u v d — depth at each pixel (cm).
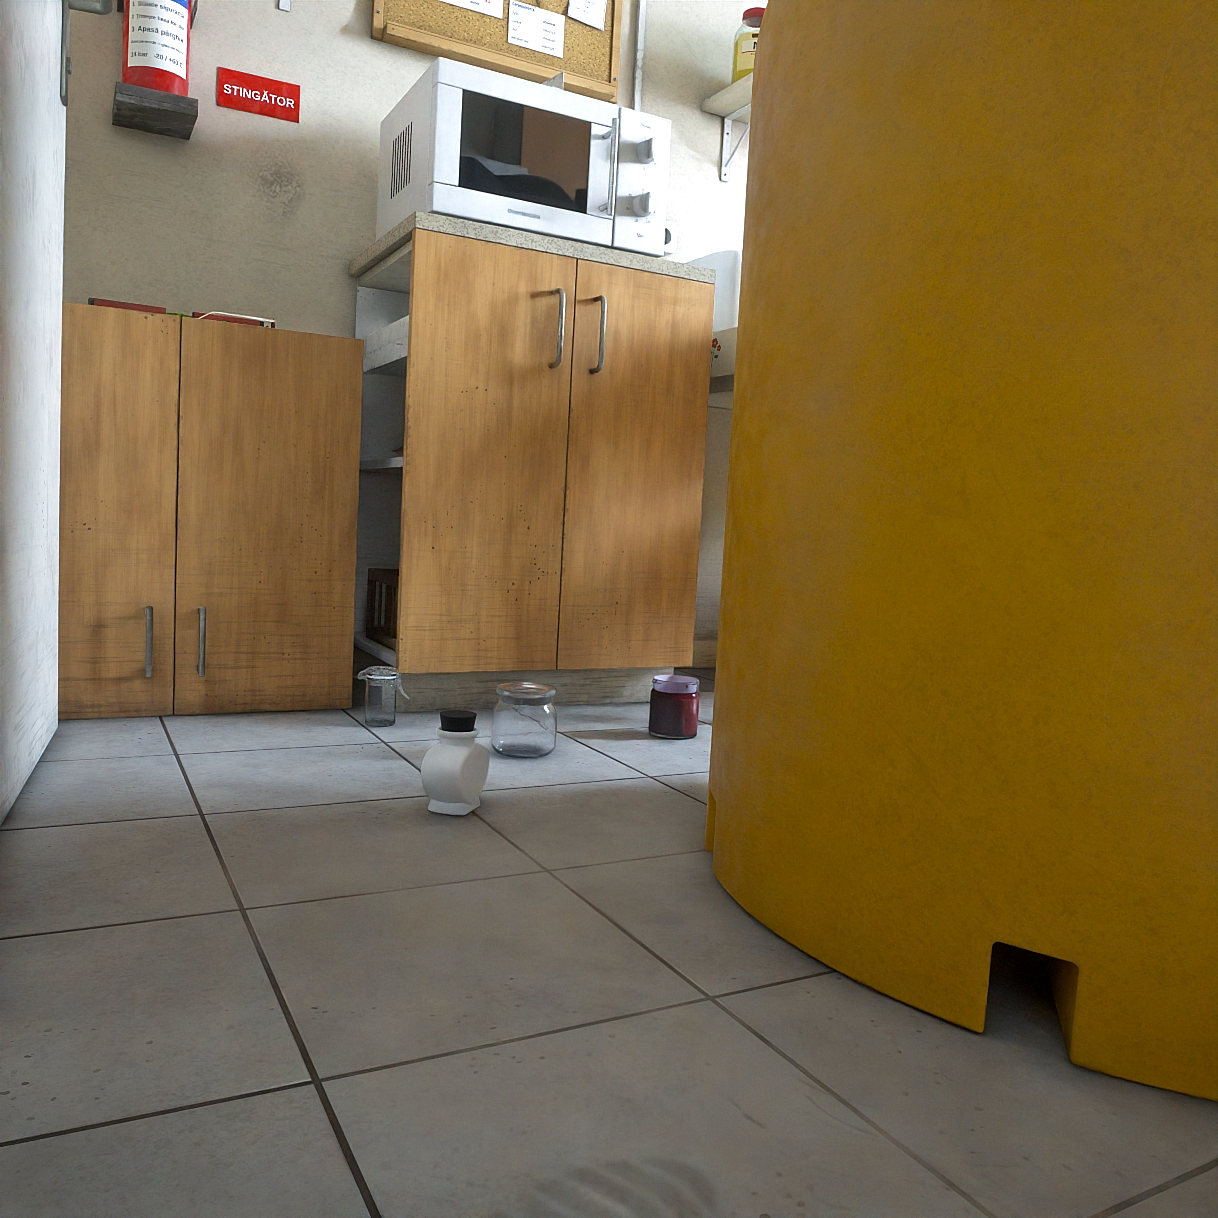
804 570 87.1
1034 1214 54.5
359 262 196.7
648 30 231.4
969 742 73.8
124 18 173.8
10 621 109.0
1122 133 65.9
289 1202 52.3
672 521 195.0
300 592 174.5
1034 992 81.8
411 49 206.2
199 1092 61.6
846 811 82.4
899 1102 64.9
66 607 157.5
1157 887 66.8
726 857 100.5
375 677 166.6
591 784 138.9
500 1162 56.7
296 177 198.5
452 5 208.3
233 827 112.2
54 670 145.4
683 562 197.1
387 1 202.0
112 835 107.1
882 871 79.4
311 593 175.4
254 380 167.4
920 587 76.5
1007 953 89.3
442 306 169.3
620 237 187.3
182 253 190.2
